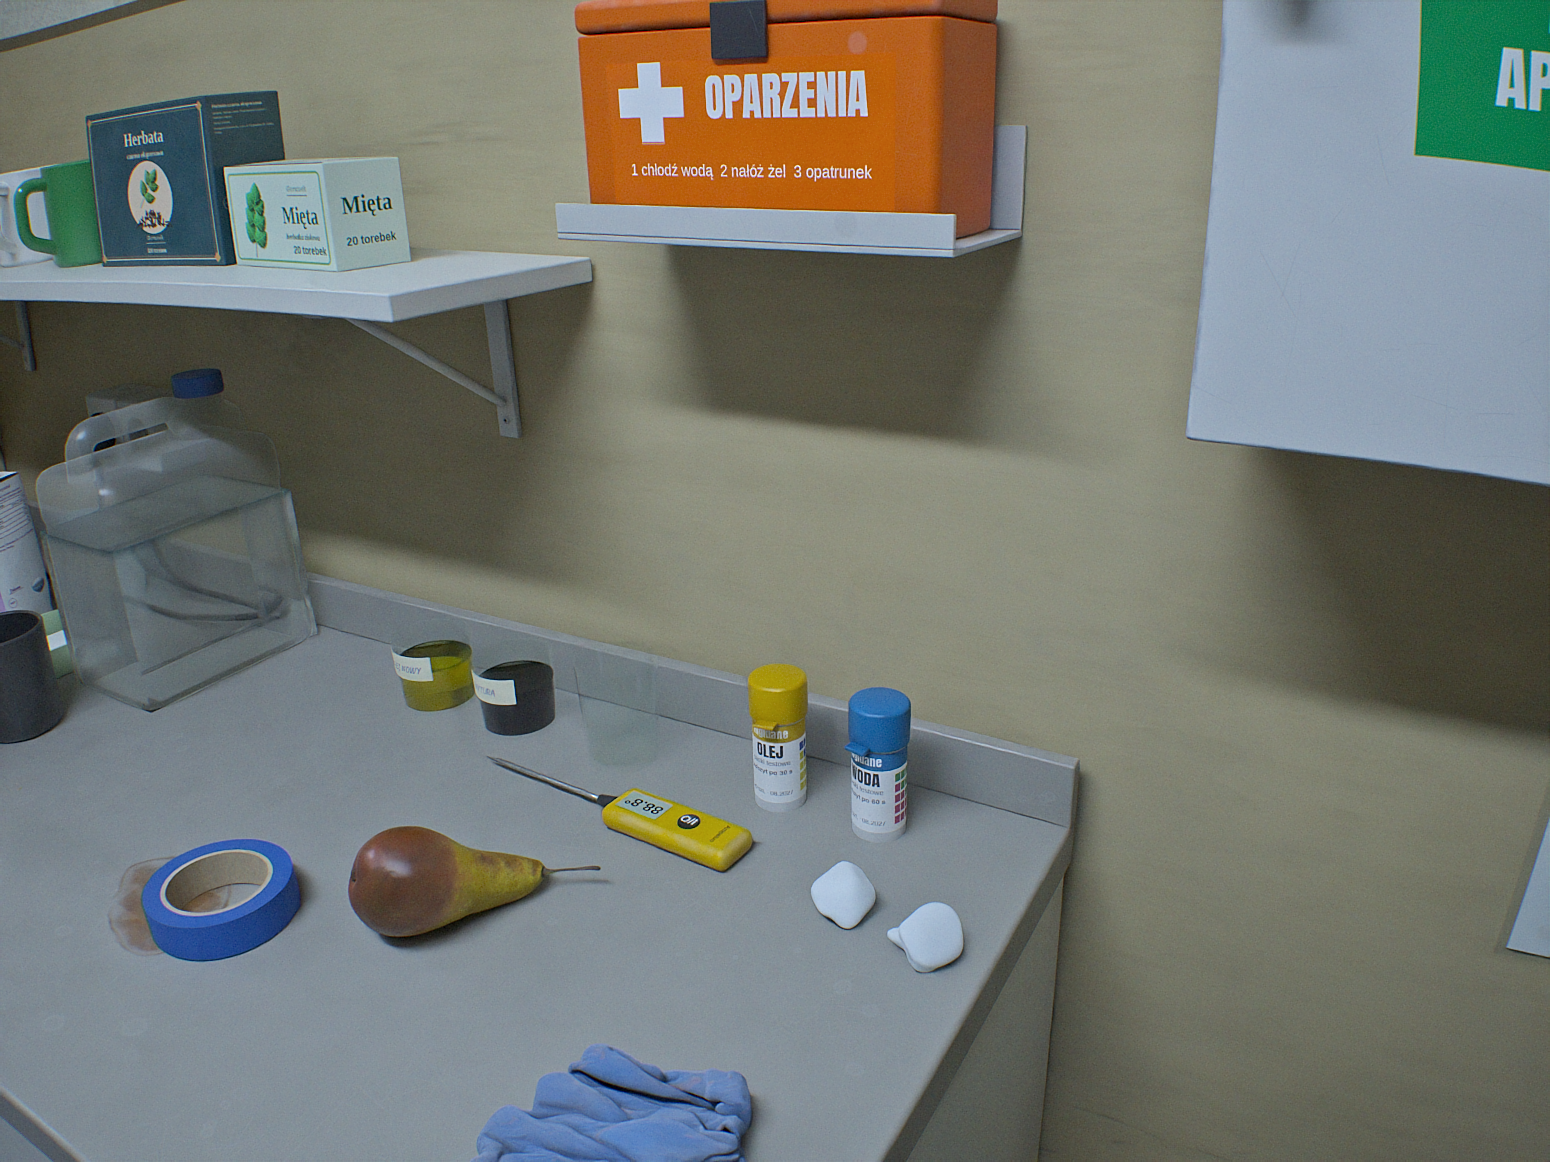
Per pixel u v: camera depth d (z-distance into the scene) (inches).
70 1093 22.52
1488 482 24.51
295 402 42.85
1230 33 18.87
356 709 38.70
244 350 43.31
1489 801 26.73
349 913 28.77
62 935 27.51
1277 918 30.55
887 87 23.93
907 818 32.15
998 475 30.11
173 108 33.11
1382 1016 29.95
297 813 32.95
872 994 25.85
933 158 24.05
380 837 27.17
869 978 26.32
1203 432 21.41
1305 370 20.18
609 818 31.64
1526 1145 28.86
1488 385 18.77
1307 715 28.30
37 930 27.60
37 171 39.76
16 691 35.94
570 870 29.33
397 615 42.56
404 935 27.04
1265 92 18.94
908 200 24.56
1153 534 28.64
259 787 34.25
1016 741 32.64
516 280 31.38
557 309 35.36
